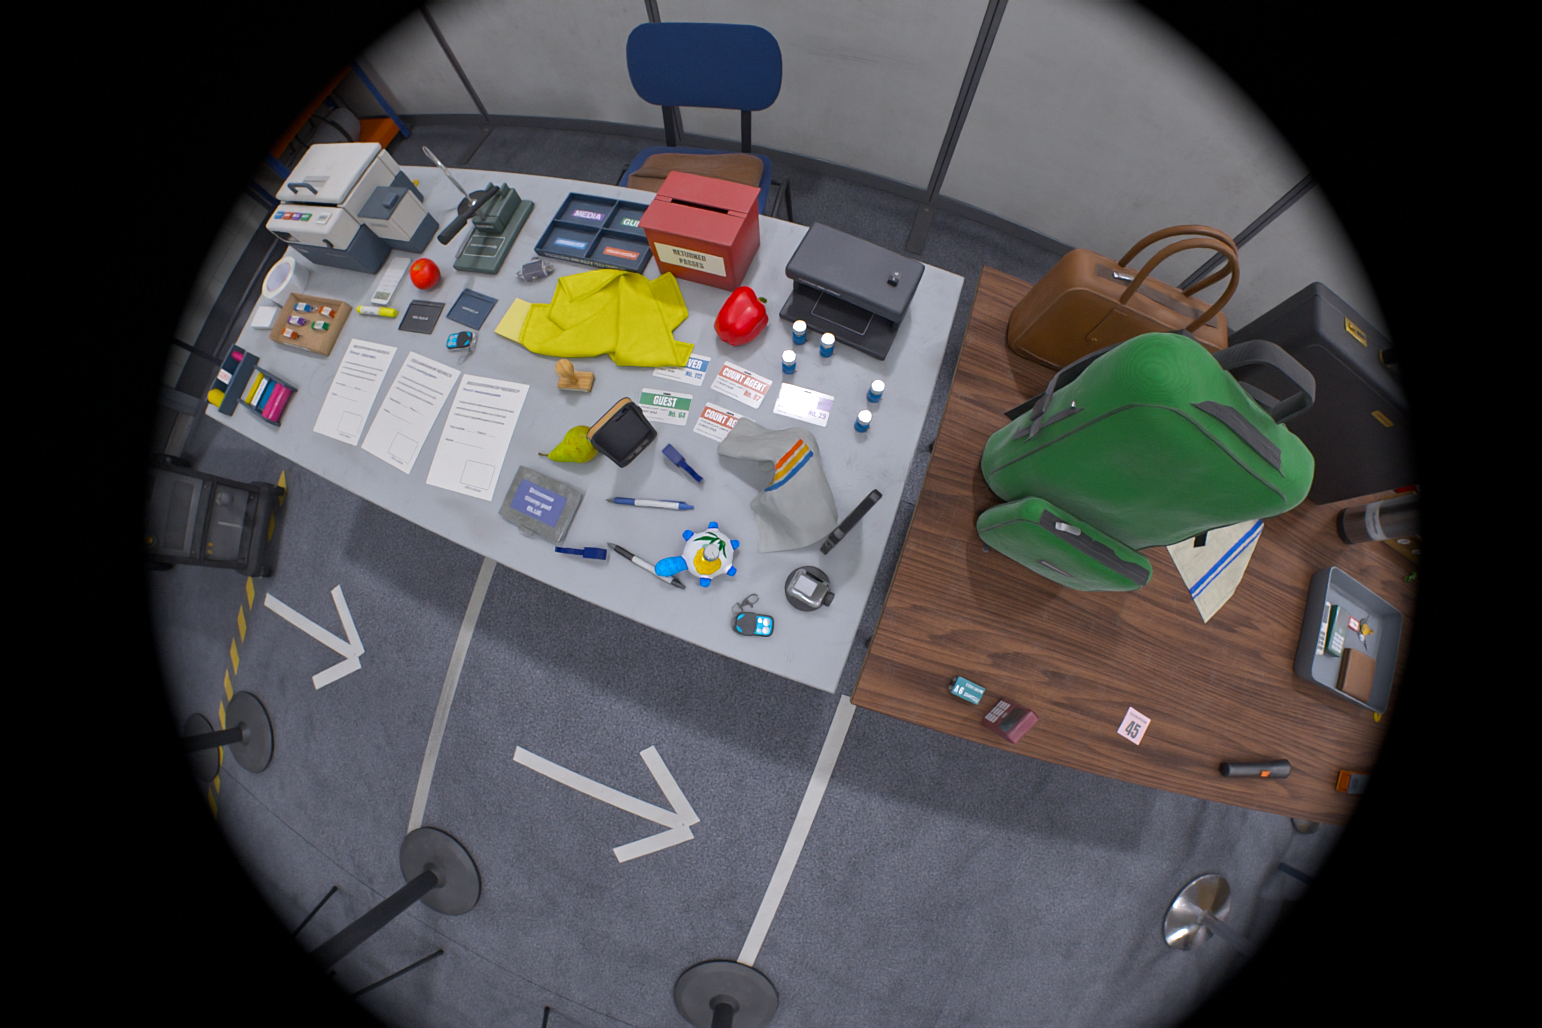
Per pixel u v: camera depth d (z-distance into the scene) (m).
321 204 0.718
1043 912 1.296
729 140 1.627
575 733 1.397
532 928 1.297
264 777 1.351
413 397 0.792
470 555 1.475
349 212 0.703
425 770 1.373
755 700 1.411
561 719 1.403
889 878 1.328
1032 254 1.621
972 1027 1.232
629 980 1.273
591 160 1.700
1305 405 0.300
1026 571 0.703
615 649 1.433
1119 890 1.298
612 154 1.702
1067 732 0.667
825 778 1.374
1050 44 0.901
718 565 0.708
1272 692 0.666
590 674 1.423
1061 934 1.281
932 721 0.674
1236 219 1.099
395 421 0.786
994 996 1.251
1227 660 0.677
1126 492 0.462
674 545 0.752
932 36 1.007
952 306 0.807
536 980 1.265
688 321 0.805
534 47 1.308
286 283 0.792
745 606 0.738
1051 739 0.667
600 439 0.660
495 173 0.869
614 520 0.758
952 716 0.674
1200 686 0.672
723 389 0.785
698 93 1.025
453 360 0.802
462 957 1.271
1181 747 0.658
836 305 0.790
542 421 0.782
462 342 0.792
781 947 1.295
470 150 1.729
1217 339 0.541
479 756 1.383
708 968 1.264
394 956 1.260
